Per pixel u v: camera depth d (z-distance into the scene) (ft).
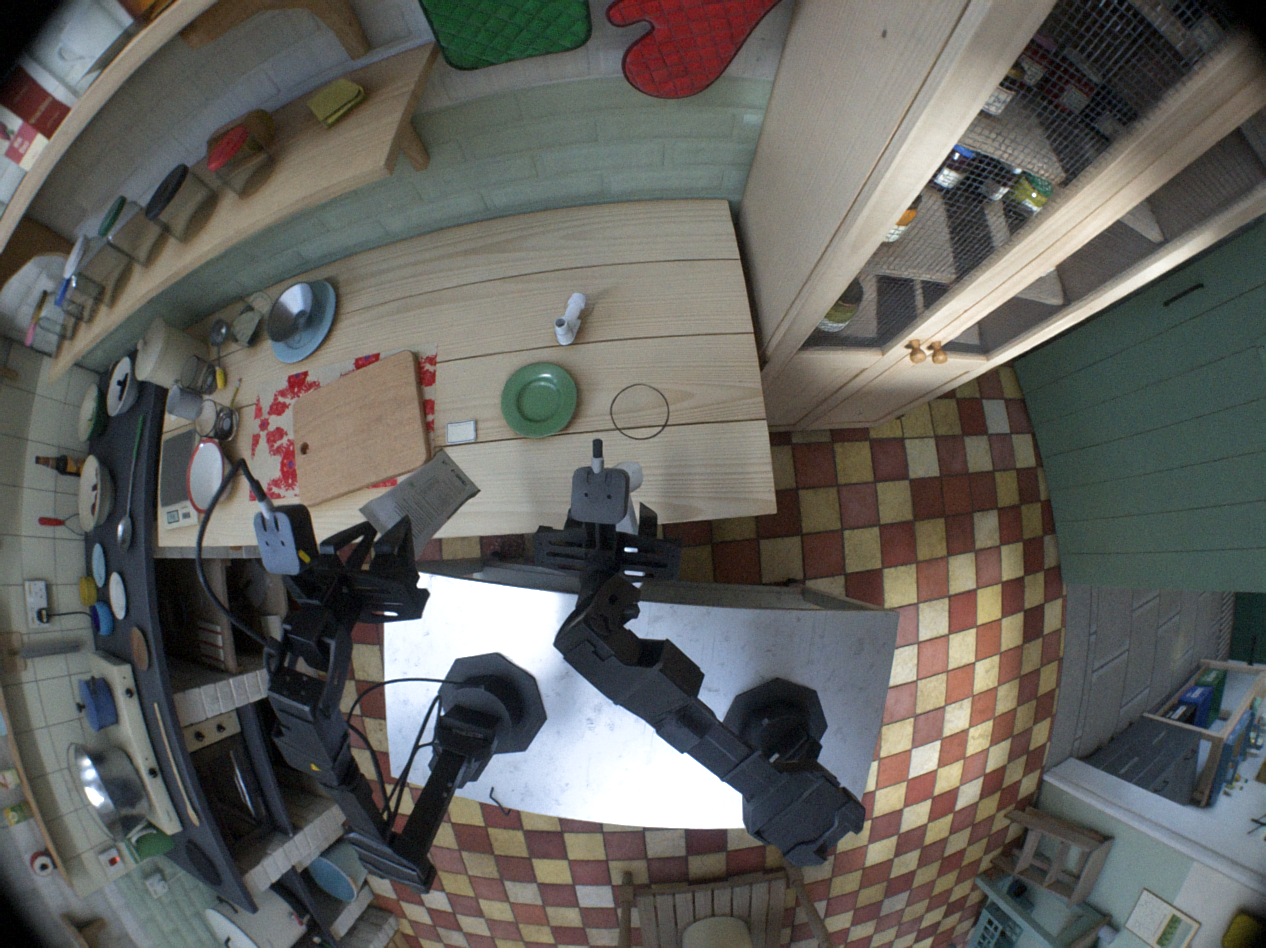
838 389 3.454
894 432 5.216
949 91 0.654
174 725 2.111
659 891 4.148
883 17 0.682
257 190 1.069
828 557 5.060
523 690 2.596
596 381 2.492
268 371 2.518
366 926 3.807
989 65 0.516
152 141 0.796
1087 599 4.956
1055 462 4.847
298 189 1.057
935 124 0.790
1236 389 1.512
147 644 2.146
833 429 5.216
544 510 2.419
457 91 1.517
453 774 1.850
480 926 4.430
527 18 1.072
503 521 2.413
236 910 1.952
